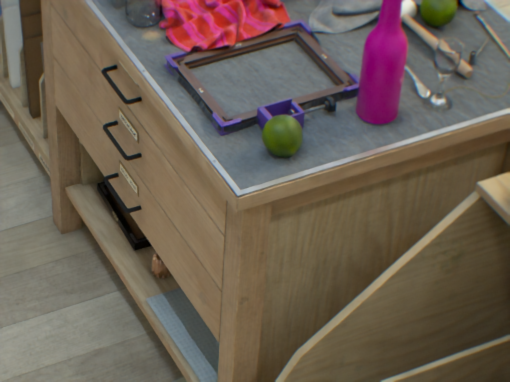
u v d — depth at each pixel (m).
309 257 2.821
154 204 2.993
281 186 2.511
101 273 3.640
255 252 2.647
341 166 2.546
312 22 2.860
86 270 3.648
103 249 3.489
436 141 2.611
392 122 2.630
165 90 2.705
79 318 3.523
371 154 2.564
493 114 2.647
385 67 2.533
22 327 3.502
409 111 2.654
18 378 3.380
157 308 3.325
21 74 3.809
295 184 2.523
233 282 2.704
